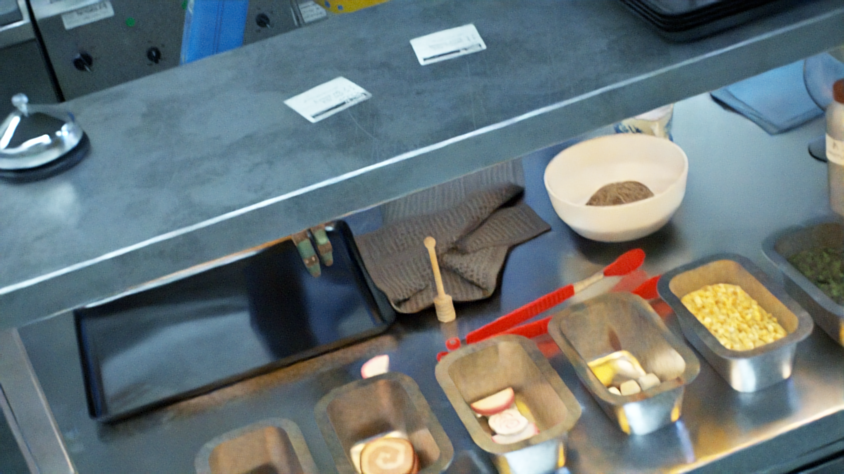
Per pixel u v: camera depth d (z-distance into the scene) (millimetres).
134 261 1048
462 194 1815
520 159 1879
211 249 1064
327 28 1314
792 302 1416
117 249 1043
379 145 1103
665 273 1498
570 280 1633
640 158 1738
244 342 1643
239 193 1080
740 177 1749
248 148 1140
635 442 1383
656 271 1616
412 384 1420
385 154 1089
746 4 1139
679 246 1649
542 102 1113
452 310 1611
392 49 1249
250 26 2974
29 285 1029
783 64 1158
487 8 1285
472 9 1289
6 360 1340
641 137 1725
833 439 1385
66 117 1175
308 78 1231
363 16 1322
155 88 1273
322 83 1217
